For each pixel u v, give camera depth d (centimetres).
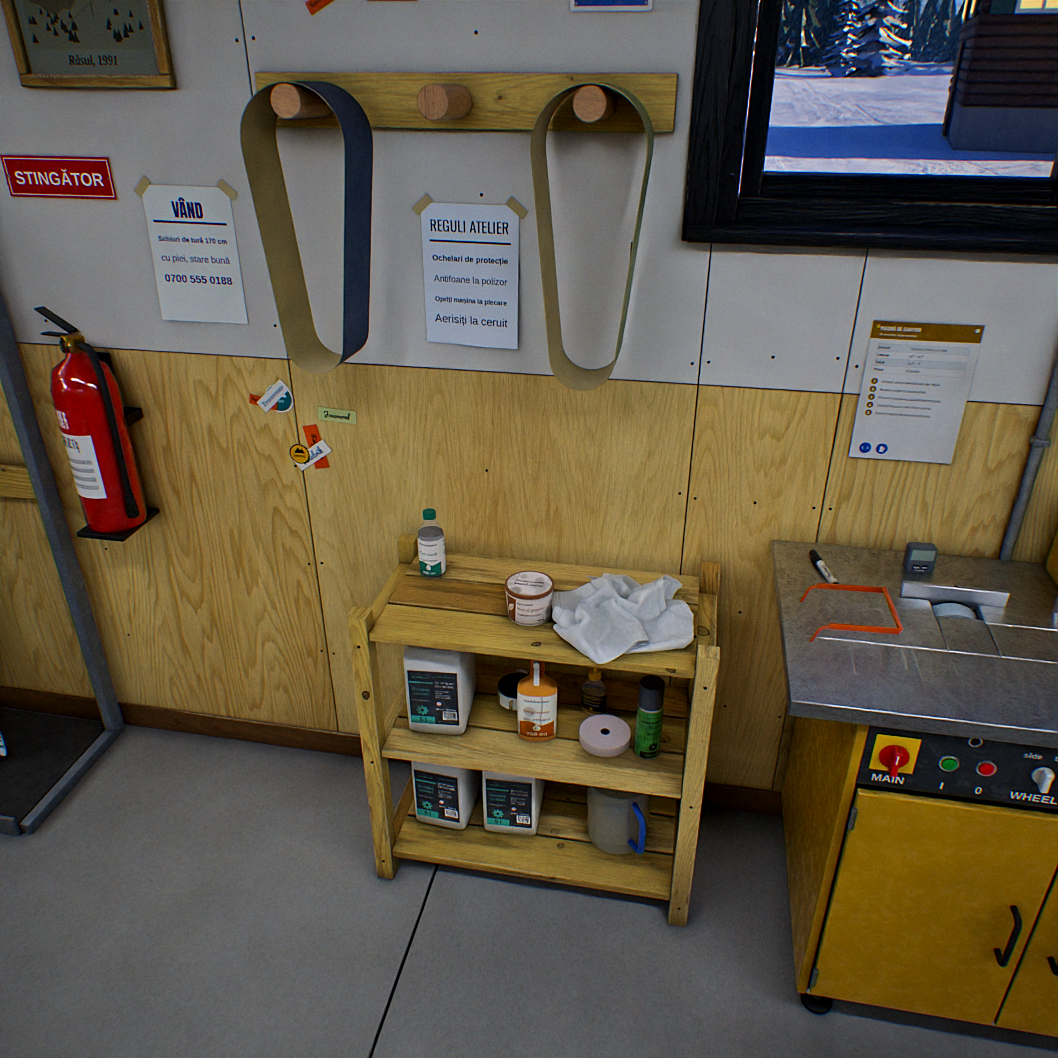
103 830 237.2
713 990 196.6
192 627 251.1
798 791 206.8
